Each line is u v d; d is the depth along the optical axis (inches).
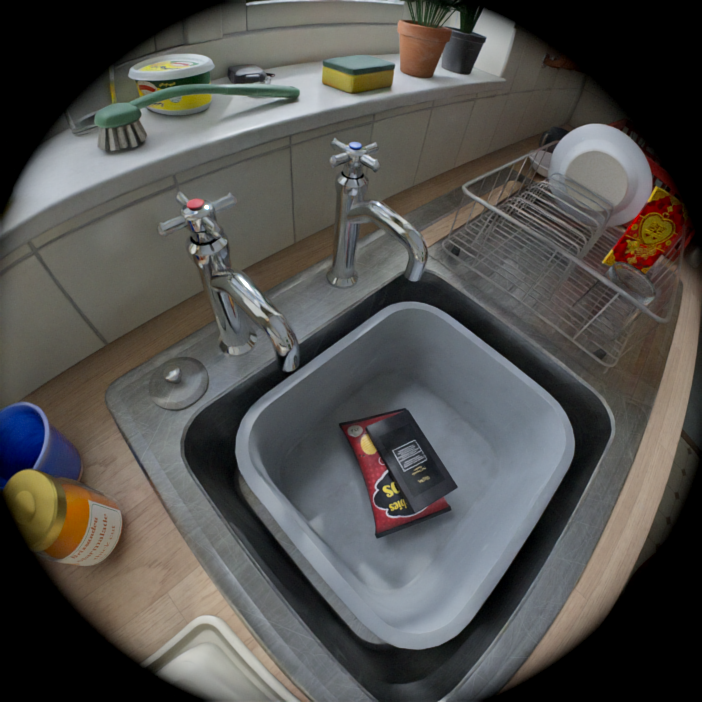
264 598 10.09
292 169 16.31
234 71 15.42
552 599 10.45
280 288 17.79
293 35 17.76
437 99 19.23
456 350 19.18
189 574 10.31
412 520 16.95
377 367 22.24
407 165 22.92
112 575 9.91
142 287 14.52
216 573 10.31
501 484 18.02
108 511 9.84
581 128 19.27
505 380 17.63
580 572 10.97
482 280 19.96
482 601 11.14
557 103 34.54
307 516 17.56
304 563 16.40
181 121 12.87
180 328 15.97
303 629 9.68
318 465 19.16
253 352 15.43
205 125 12.67
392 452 17.85
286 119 13.48
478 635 10.74
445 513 18.18
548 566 11.15
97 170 10.33
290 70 18.21
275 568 12.61
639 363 17.30
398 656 13.35
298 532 12.13
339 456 19.56
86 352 14.35
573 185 21.82
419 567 16.51
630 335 16.96
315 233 20.97
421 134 21.56
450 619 10.80
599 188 20.48
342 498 18.24
